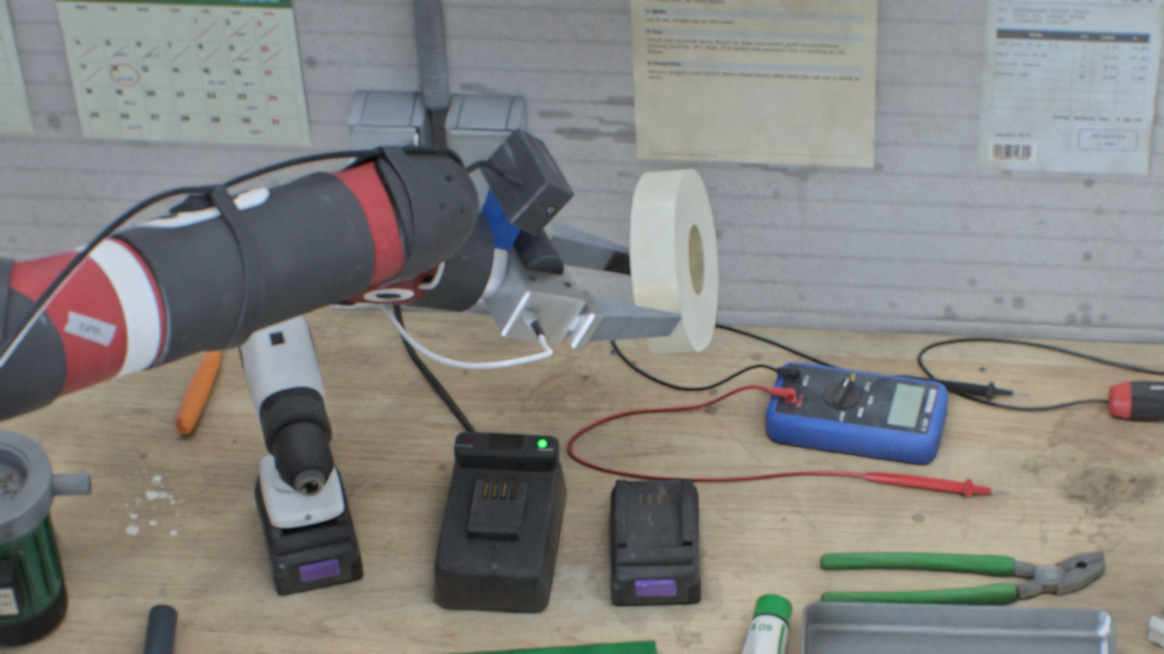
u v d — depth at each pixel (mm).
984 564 2685
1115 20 2632
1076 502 2749
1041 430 2812
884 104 2725
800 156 2773
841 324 2915
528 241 2445
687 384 2871
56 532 2775
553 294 2427
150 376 2907
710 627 2667
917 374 2867
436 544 2746
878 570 2704
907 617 2642
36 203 2914
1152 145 2725
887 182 2787
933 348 2890
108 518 2784
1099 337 2892
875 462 2793
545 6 2688
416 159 2236
